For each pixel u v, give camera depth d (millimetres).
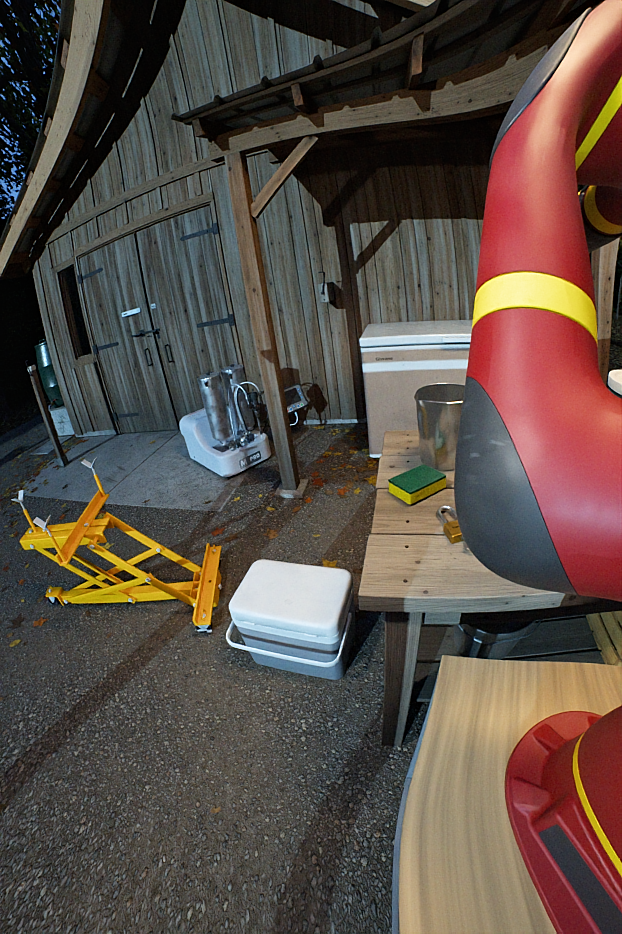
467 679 395
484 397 221
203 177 2386
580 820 205
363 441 2818
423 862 233
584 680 336
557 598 453
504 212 226
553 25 961
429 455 808
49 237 2846
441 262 2376
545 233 202
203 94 2019
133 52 1989
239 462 2578
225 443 2590
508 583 492
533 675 368
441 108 1116
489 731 320
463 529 234
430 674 897
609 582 159
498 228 231
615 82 218
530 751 280
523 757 277
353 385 3007
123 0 1856
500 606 483
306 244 2526
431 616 586
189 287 2902
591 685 328
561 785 228
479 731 324
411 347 2083
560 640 862
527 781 259
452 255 2328
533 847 228
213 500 2362
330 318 2785
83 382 3658
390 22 1650
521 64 1011
